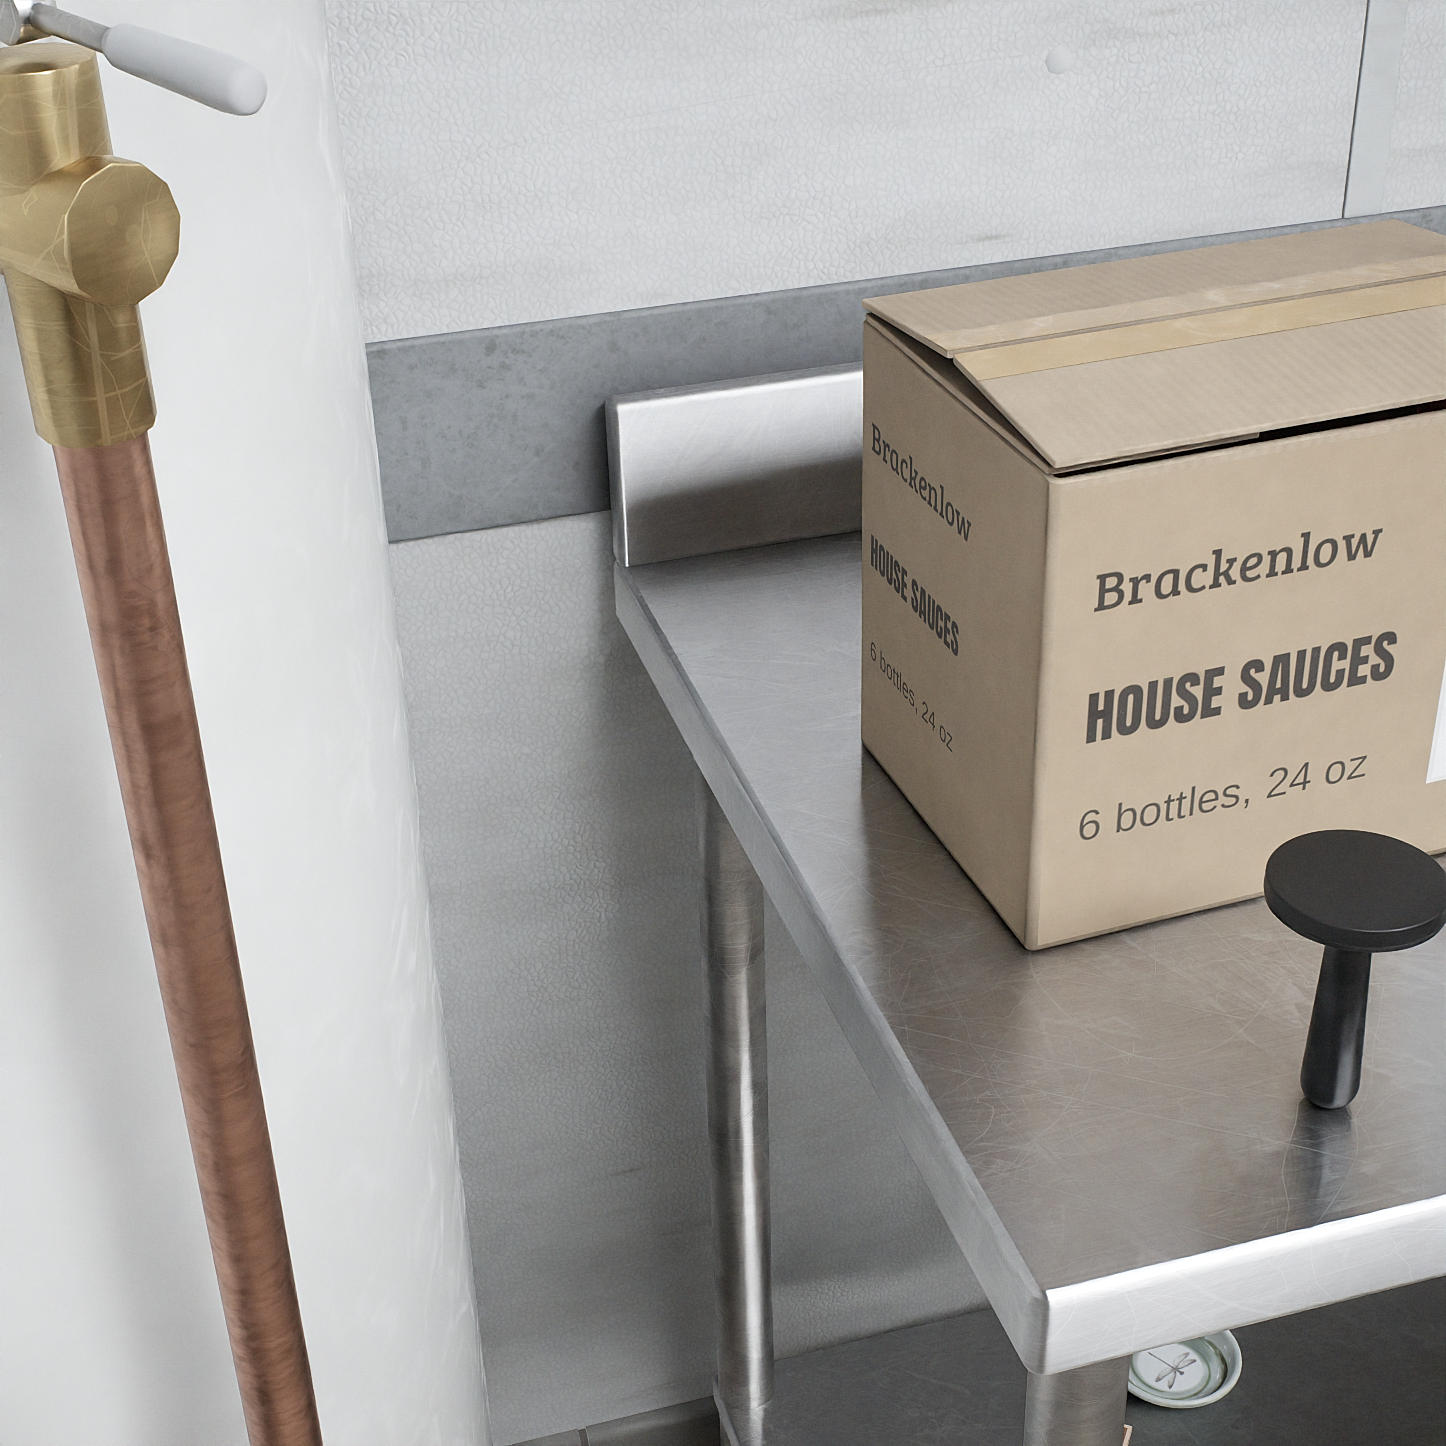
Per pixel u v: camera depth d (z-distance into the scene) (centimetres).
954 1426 153.8
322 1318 78.7
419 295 119.6
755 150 120.9
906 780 104.3
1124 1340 79.3
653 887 143.4
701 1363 166.4
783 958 149.4
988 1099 86.3
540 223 119.5
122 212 47.7
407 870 82.6
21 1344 66.9
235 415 63.8
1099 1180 82.3
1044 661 87.1
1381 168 132.1
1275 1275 79.9
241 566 65.4
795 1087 155.4
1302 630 90.6
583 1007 146.7
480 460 124.7
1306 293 94.6
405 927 82.2
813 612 121.5
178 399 61.1
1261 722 92.3
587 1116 151.4
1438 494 89.5
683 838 142.2
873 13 119.0
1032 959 94.0
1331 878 80.5
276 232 64.9
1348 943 78.1
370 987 78.2
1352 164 131.5
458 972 142.4
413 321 120.2
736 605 122.5
